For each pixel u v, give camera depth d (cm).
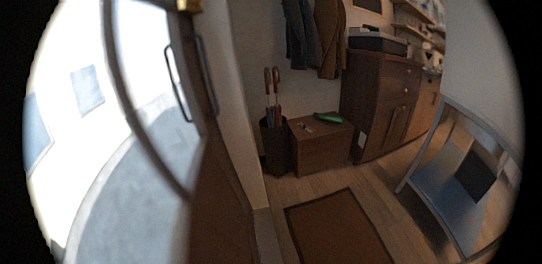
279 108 84.8
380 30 86.9
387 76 66.7
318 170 113.8
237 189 66.6
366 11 74.7
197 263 15.7
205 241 21.9
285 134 99.5
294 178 114.8
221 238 31.5
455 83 26.3
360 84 86.9
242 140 61.5
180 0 21.3
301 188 105.6
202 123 40.5
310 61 69.1
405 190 80.5
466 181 34.7
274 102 108.5
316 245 66.9
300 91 107.9
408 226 56.5
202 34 36.3
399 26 75.3
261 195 85.9
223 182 50.5
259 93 102.2
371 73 73.2
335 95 115.8
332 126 100.4
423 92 82.4
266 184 112.8
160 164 17.5
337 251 60.7
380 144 101.4
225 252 29.8
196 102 36.9
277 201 98.4
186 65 31.1
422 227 50.0
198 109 38.0
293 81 102.4
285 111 114.5
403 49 59.6
